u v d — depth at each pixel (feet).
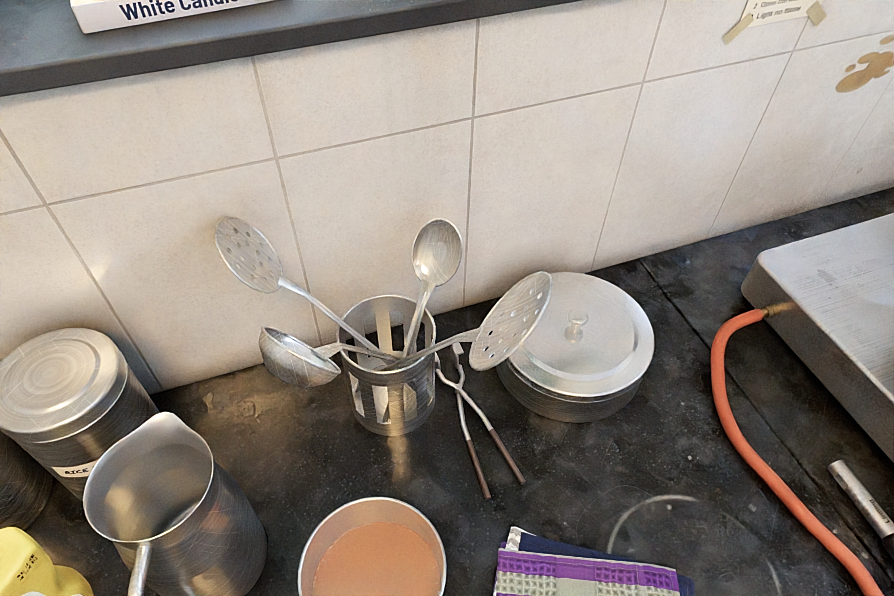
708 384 2.577
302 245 2.227
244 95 1.747
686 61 2.227
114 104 1.643
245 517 1.871
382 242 2.356
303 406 2.496
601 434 2.425
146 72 1.568
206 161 1.855
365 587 1.986
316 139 1.931
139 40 1.552
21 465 2.093
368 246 2.346
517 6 1.790
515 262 2.730
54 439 1.846
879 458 2.370
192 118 1.744
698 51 2.213
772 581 2.080
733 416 2.481
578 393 2.299
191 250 2.074
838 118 2.786
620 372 2.356
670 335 2.740
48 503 2.234
